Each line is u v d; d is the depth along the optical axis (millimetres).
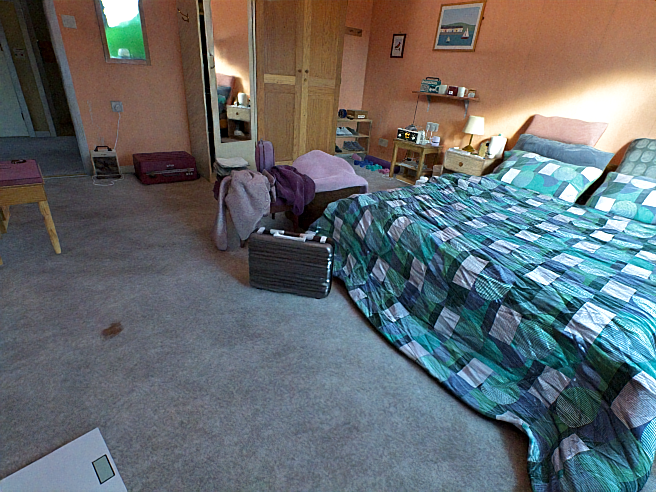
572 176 2464
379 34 4259
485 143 3156
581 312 1186
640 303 1245
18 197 1743
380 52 4306
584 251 1621
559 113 2890
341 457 1065
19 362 1275
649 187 2190
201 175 3541
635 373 1030
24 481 910
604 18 2533
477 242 1610
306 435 1119
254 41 3057
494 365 1380
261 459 1038
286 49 3253
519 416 1217
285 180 2166
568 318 1196
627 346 1079
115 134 3224
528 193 2456
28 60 4059
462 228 1738
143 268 1908
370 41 4401
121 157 3330
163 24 3096
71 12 2718
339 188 2414
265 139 3512
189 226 2438
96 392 1192
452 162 3348
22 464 968
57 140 4318
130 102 3191
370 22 4325
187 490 946
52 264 1864
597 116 2688
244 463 1023
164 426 1104
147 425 1102
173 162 3175
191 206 2772
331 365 1396
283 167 2238
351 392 1286
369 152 4848
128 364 1311
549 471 1036
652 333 1126
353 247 1984
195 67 3010
